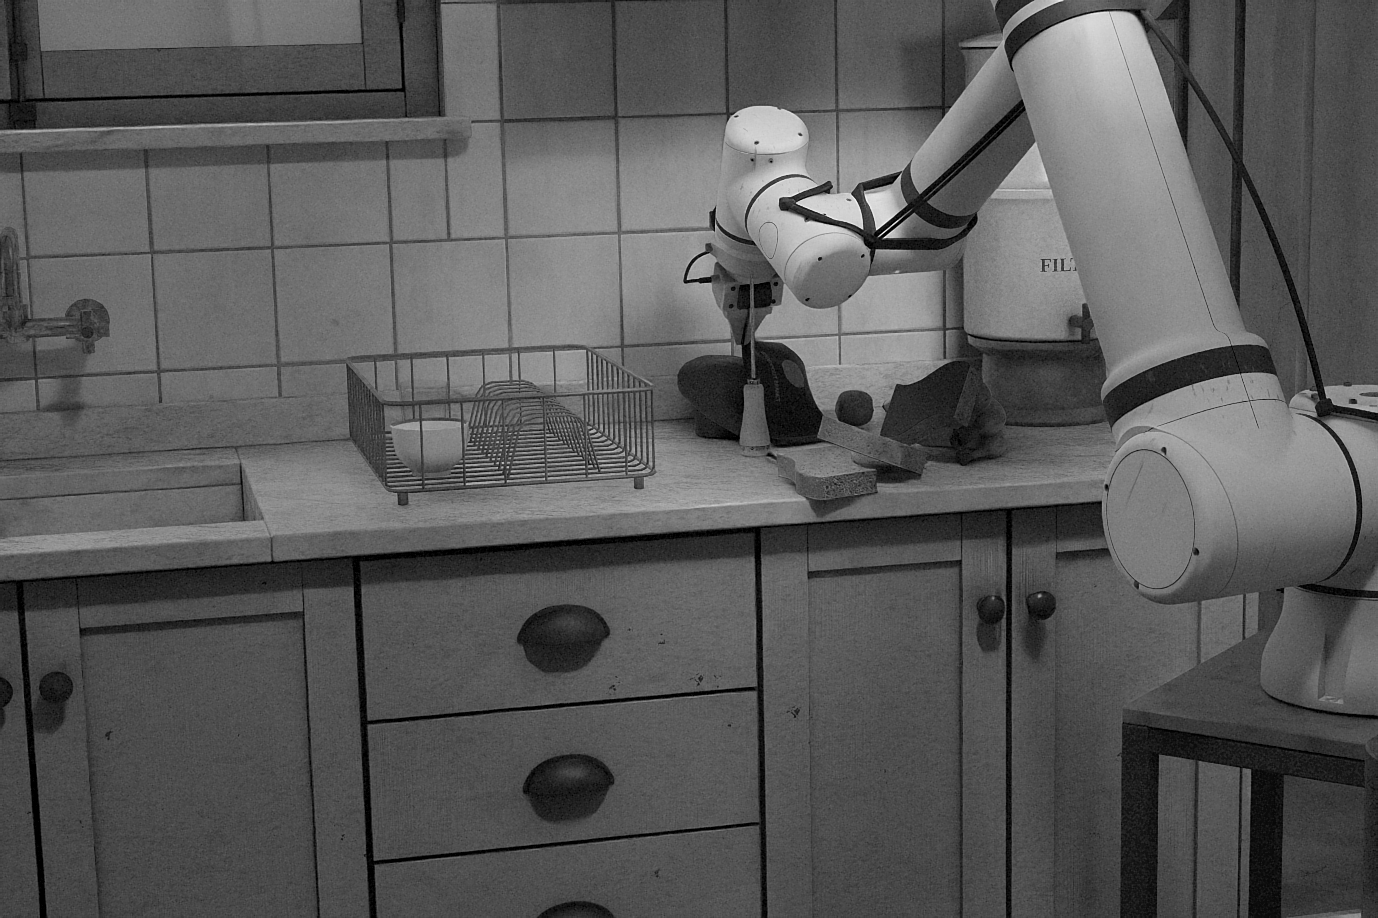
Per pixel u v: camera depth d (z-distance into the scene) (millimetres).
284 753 2615
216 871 2618
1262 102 5046
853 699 2767
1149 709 2248
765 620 2716
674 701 2706
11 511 2935
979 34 3271
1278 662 2267
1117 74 2238
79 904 2579
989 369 3161
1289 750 2171
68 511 2952
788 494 2693
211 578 2556
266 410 3100
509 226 3158
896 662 2772
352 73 3110
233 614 2568
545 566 2643
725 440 3062
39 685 2506
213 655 2578
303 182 3084
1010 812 2833
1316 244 4863
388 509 2659
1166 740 2240
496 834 2681
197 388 3094
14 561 2474
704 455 2956
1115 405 2193
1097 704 2844
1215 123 2247
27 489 2935
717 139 3206
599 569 2659
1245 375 2148
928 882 2828
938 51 3261
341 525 2577
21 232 3009
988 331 3115
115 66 3037
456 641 2633
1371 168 4636
